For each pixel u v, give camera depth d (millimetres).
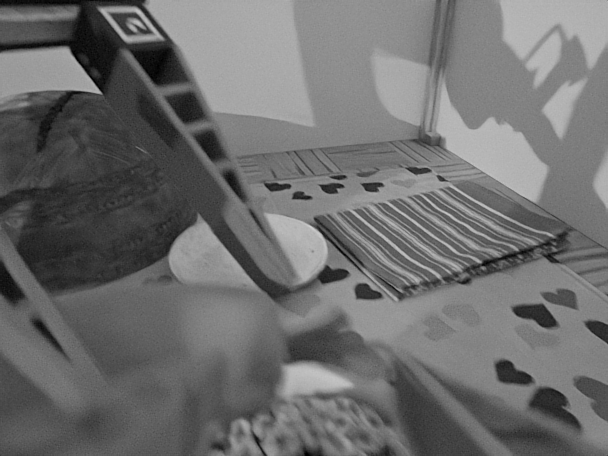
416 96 806
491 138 687
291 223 509
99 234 446
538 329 409
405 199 597
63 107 468
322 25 705
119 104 160
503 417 65
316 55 724
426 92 800
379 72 766
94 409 65
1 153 422
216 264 465
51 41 166
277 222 515
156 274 474
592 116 522
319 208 604
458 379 85
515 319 420
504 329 409
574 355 383
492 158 691
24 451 50
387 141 831
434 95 797
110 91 160
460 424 61
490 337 400
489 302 441
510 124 646
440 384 82
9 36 146
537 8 575
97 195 443
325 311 427
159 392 72
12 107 461
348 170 716
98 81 162
